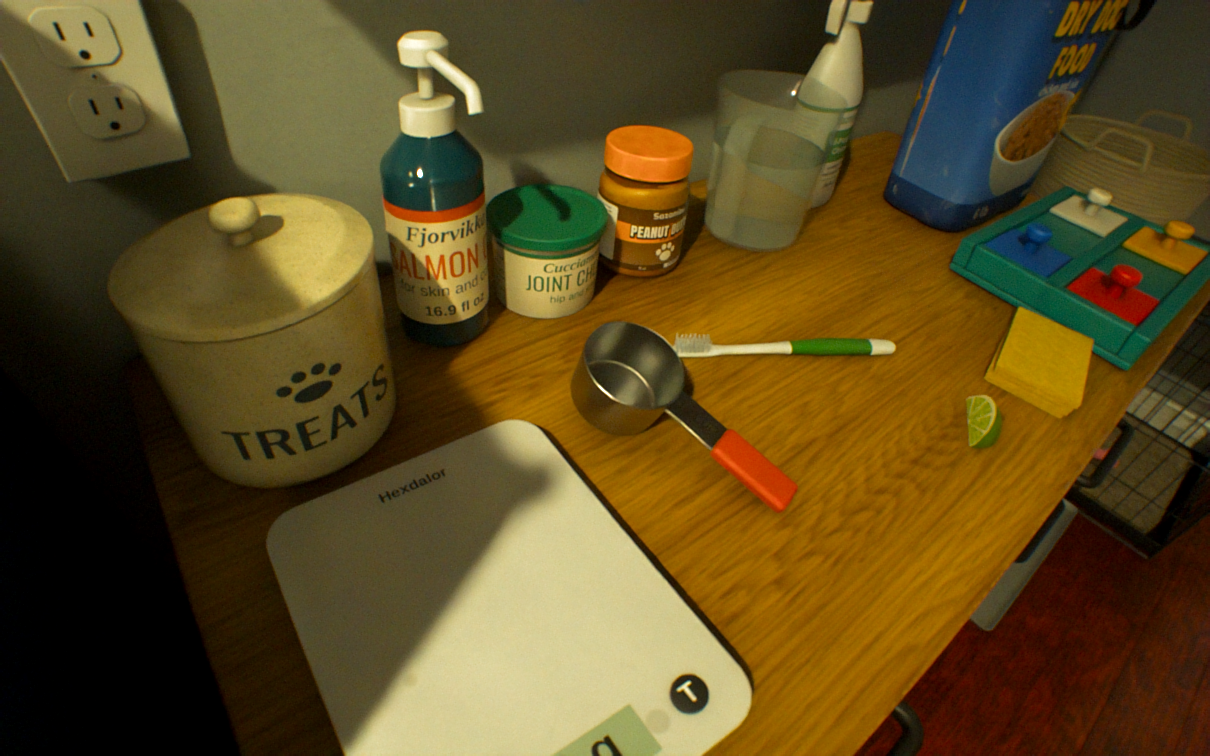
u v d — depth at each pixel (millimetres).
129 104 332
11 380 383
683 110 652
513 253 470
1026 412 469
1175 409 1576
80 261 378
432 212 393
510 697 270
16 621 261
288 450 342
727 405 449
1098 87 1475
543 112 546
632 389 441
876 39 793
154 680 396
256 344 292
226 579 315
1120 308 532
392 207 398
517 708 267
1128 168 1149
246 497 356
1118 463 1489
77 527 386
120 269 305
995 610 1201
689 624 304
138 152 349
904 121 969
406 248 413
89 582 363
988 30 560
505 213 482
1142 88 1408
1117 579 1277
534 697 271
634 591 315
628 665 286
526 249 458
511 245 466
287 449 341
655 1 548
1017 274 565
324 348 320
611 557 329
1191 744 1028
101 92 321
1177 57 1342
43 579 304
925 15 833
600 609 306
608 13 526
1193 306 622
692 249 607
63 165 329
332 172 458
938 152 646
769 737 280
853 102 623
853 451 424
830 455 420
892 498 395
